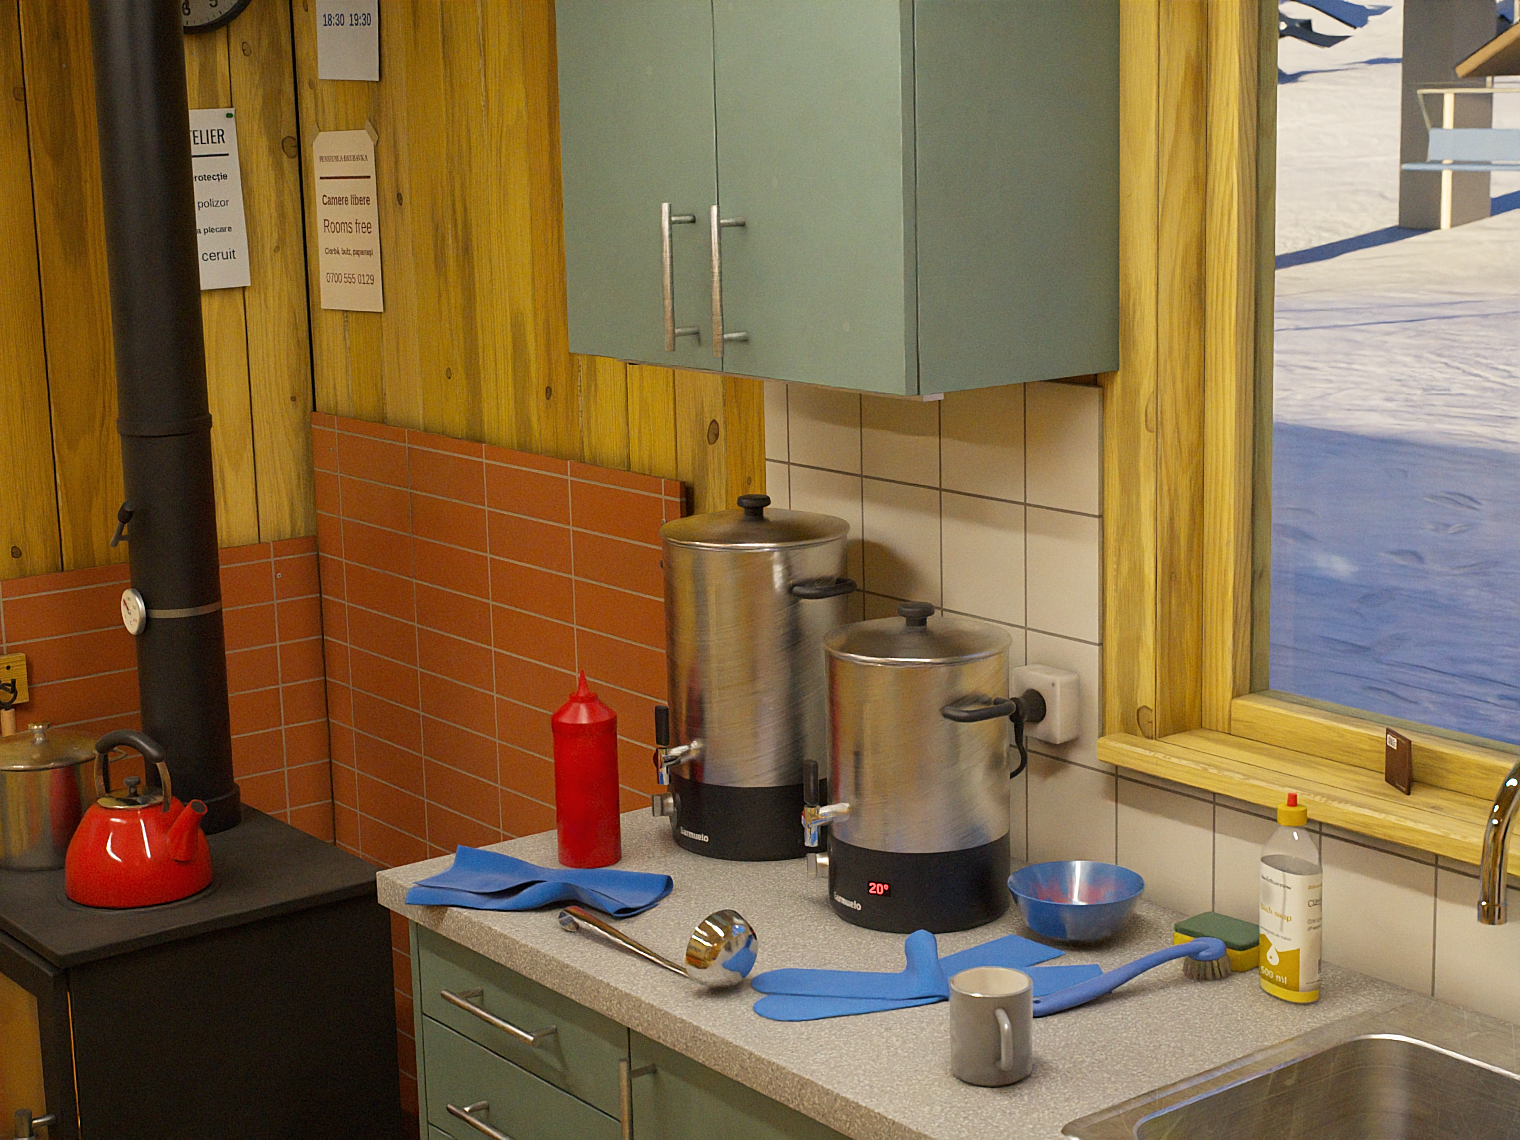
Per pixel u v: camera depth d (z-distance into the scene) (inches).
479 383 153.42
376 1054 139.43
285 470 170.35
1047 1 104.21
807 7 103.89
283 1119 136.30
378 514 163.93
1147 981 102.92
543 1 142.21
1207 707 112.78
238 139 164.96
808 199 105.55
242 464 168.29
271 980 134.68
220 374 166.42
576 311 120.73
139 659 144.53
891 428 122.40
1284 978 100.06
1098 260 108.09
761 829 119.28
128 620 143.97
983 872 109.48
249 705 169.97
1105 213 107.97
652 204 114.54
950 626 110.09
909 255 101.47
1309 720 108.11
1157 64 105.83
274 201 167.16
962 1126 89.22
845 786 109.48
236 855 141.54
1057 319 107.05
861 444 124.40
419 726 163.42
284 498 170.58
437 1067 120.65
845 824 109.85
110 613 162.84
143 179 138.31
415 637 162.22
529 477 148.49
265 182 166.57
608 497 142.06
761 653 117.65
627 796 144.73
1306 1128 94.96
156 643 143.37
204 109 163.12
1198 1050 95.60
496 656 154.37
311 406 170.91
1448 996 99.89
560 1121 112.03
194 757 144.72
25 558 159.81
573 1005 109.76
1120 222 108.53
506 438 151.79
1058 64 105.08
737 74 108.24
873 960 106.09
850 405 124.66
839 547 119.35
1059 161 105.87
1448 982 99.80
